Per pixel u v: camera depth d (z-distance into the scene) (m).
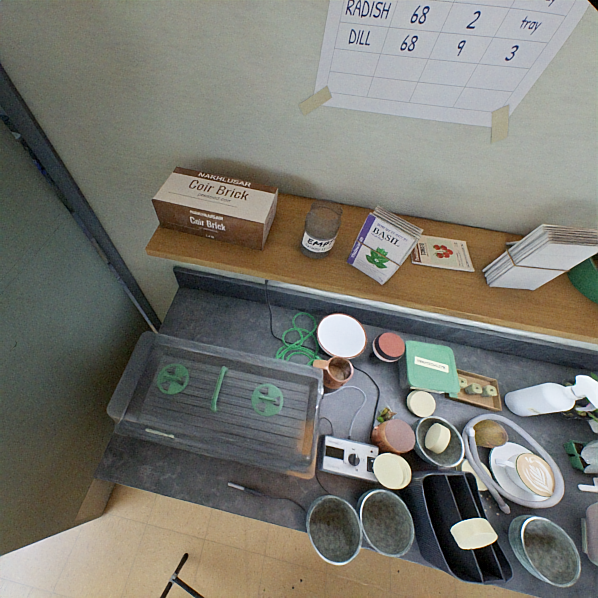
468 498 0.619
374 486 0.741
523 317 0.477
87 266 0.915
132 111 0.535
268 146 0.537
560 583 0.609
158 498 1.434
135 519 1.387
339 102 0.451
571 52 0.358
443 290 0.499
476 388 0.855
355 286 0.494
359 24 0.373
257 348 0.926
